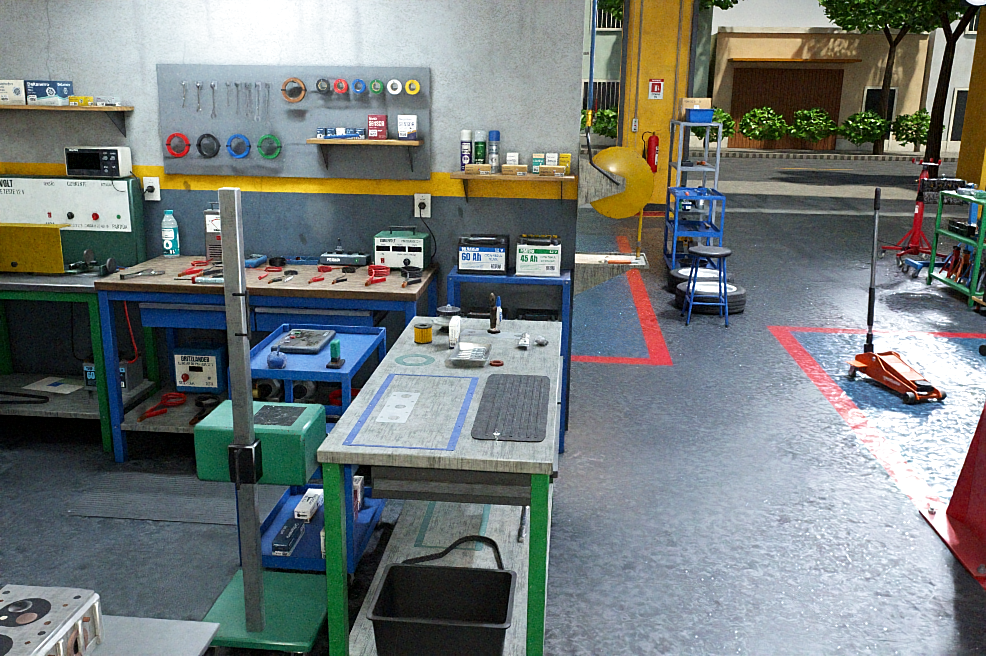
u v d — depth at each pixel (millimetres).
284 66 4384
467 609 2671
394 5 4276
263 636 2701
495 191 4460
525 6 4221
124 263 4606
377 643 2437
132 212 4534
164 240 4576
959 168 18514
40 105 4349
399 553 3071
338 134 4387
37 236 4244
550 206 4454
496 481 2383
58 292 4202
